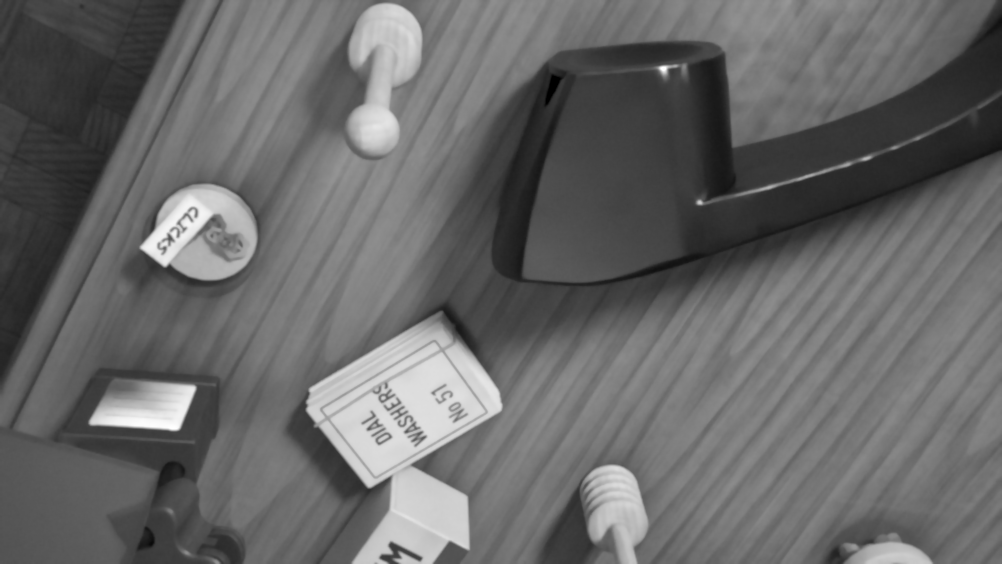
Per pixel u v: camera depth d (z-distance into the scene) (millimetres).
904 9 381
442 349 398
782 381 429
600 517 415
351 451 411
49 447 69
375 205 394
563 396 425
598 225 346
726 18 378
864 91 390
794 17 380
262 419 421
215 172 387
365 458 413
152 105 378
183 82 376
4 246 1095
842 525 453
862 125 373
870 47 385
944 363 430
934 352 428
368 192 393
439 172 392
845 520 453
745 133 393
